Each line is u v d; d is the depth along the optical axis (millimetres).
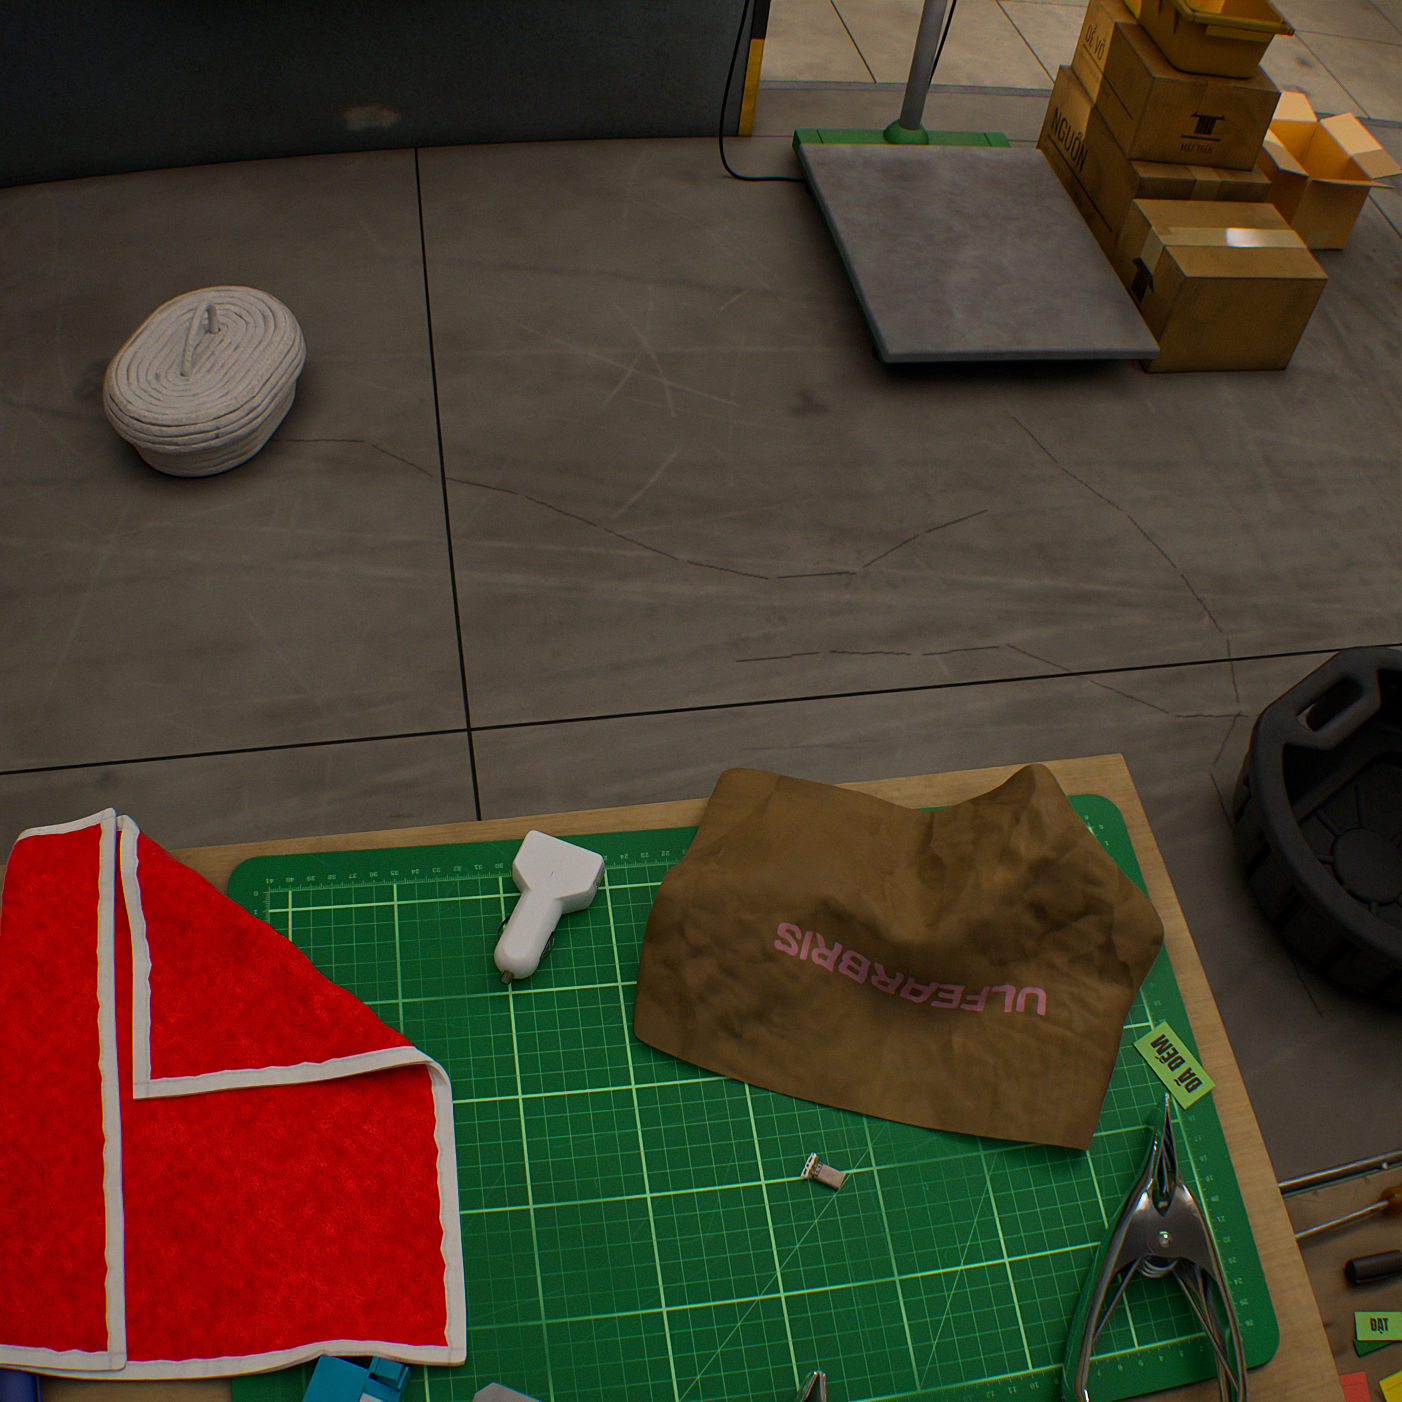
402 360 2068
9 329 2054
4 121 2169
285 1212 575
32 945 633
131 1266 556
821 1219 599
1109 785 749
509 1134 609
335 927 658
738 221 2341
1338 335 2350
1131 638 1882
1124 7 2214
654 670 1777
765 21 2310
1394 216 2630
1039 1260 594
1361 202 2421
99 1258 554
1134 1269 573
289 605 1786
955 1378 561
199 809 1604
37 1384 515
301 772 1646
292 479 1912
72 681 1689
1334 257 2501
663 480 1968
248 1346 539
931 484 2013
